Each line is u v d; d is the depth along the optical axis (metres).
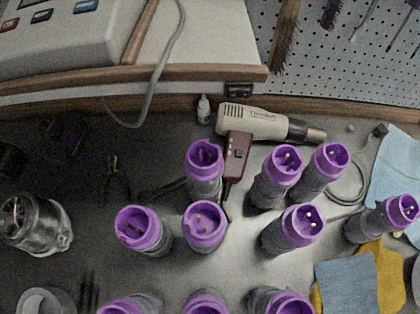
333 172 0.299
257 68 0.186
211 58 0.213
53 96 0.200
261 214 0.416
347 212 0.416
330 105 0.511
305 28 0.336
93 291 0.334
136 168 0.460
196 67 0.184
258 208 0.422
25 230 0.265
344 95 0.474
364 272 0.337
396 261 0.348
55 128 0.411
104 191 0.424
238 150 0.427
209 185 0.331
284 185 0.299
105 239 0.384
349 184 0.448
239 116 0.441
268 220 0.410
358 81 0.432
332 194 0.431
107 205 0.418
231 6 0.278
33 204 0.288
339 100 0.495
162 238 0.310
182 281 0.354
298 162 0.297
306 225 0.274
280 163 0.320
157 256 0.342
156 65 0.185
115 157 0.460
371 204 0.418
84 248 0.372
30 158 0.465
